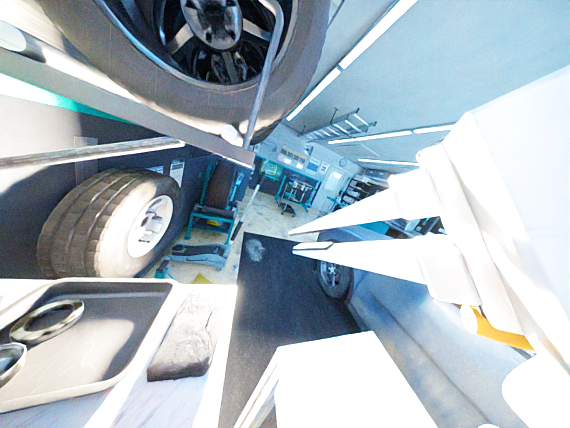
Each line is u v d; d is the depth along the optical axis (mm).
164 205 688
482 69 976
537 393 126
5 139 311
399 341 904
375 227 4002
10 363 183
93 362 208
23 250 391
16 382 175
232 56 416
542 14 673
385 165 4159
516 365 559
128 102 236
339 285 1458
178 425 191
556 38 724
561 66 811
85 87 217
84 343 220
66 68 234
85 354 211
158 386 212
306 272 1857
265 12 491
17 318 212
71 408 175
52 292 247
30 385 176
